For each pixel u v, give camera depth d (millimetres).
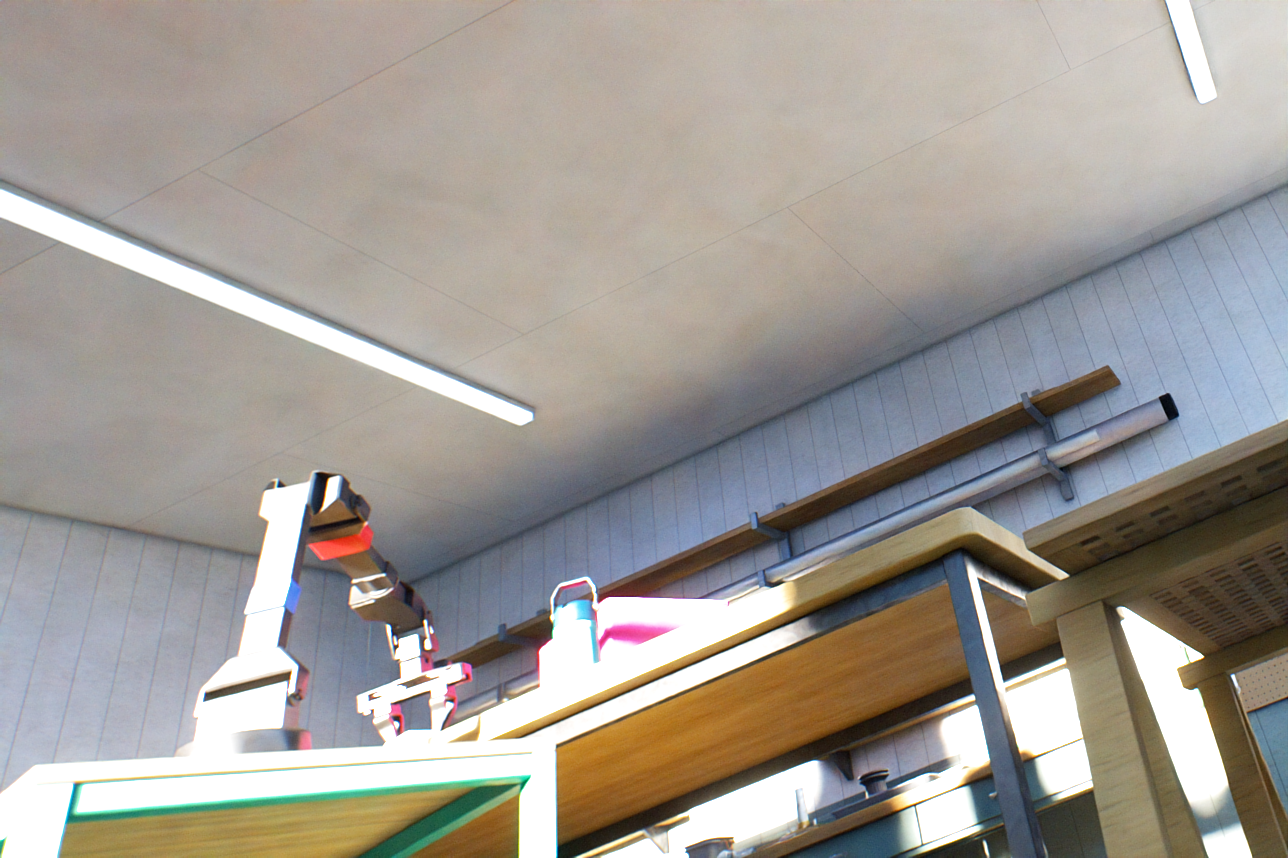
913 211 3976
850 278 4216
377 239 3249
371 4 2592
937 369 4806
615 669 1350
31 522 3825
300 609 4669
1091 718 1046
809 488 4732
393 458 4277
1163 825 969
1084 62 3576
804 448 4844
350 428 4018
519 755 1156
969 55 3379
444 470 4472
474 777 1103
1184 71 3781
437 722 1511
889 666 1693
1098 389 4384
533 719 1358
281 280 3268
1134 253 4746
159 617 4100
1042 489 4351
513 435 4411
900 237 4089
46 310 3078
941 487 4512
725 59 3082
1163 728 3756
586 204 3404
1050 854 3684
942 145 3708
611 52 2935
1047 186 4109
